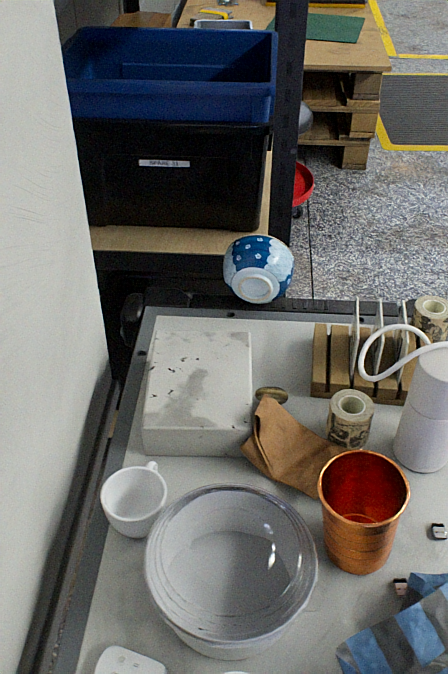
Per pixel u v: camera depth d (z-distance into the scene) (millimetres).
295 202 2248
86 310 776
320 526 667
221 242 1163
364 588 617
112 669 550
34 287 593
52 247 639
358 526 560
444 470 720
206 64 1229
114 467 721
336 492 640
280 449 714
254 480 709
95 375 834
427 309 875
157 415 713
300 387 815
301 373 833
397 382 788
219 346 797
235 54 1215
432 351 656
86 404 796
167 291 960
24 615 606
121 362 1419
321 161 2717
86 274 769
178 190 1141
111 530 663
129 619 594
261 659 568
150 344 874
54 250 646
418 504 687
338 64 2295
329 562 637
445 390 634
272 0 2824
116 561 637
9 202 526
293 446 725
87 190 1145
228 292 1529
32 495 613
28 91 556
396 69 3532
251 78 1240
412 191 2529
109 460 728
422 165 2692
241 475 714
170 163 1105
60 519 708
